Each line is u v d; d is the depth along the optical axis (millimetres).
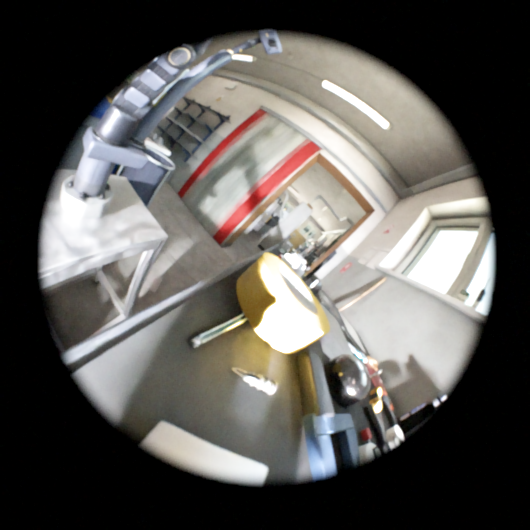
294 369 134
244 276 179
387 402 193
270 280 145
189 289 120
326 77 1038
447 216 755
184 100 2152
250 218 2419
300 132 1896
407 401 226
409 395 241
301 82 1421
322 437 56
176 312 89
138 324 63
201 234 2235
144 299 819
